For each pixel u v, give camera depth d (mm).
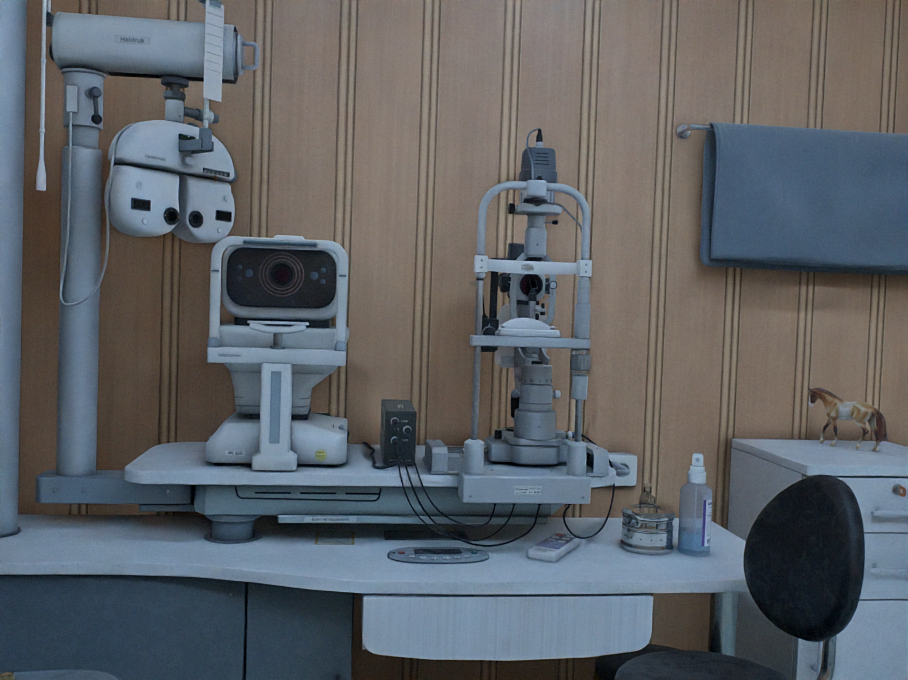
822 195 2390
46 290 2266
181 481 1834
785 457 2181
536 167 2018
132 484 1961
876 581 2113
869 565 2109
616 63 2426
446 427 2409
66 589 1737
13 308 1877
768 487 2261
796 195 2389
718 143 2352
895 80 2530
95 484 1951
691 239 2473
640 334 2466
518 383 2110
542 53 2399
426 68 2362
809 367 2535
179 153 1947
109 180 1860
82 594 1741
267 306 1919
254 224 2323
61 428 1954
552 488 1853
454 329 2400
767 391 2519
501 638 1696
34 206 2254
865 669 2119
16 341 1889
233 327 1932
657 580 1736
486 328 2087
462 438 2415
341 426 2002
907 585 2123
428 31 2359
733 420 2513
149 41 1914
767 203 2360
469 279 2400
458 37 2370
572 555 1893
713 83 2462
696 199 2470
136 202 1867
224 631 1779
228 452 1897
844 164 2397
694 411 2494
